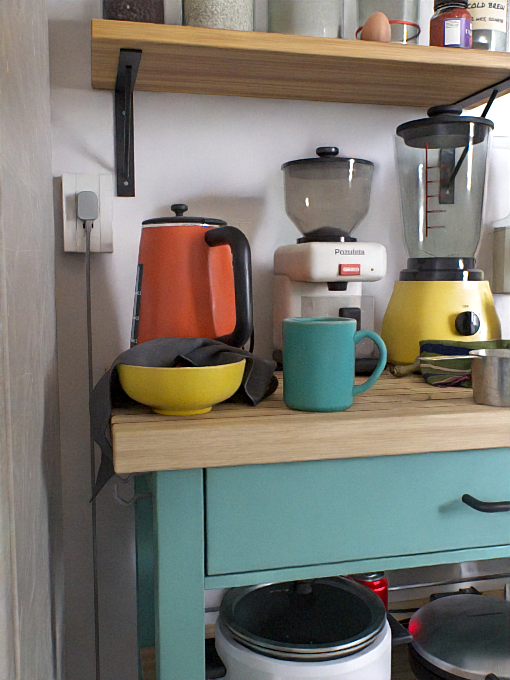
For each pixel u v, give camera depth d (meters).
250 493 0.712
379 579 1.043
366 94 1.122
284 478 0.719
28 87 0.653
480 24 1.032
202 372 0.678
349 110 1.182
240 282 0.855
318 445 0.689
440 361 0.958
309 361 0.723
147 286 0.907
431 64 0.961
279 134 1.157
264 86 1.072
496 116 1.247
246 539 0.716
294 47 0.909
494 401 0.758
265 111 1.148
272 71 0.992
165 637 0.703
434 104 1.190
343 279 0.956
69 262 1.098
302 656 0.777
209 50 0.898
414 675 0.952
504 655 0.879
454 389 0.874
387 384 0.914
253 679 0.792
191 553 0.701
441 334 0.992
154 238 0.903
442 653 0.902
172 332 0.890
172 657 0.707
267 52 0.907
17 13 0.566
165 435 0.652
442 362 0.958
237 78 1.028
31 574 0.567
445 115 1.027
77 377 1.117
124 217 1.111
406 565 0.764
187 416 0.713
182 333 0.890
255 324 1.178
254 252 1.166
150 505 1.063
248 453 0.673
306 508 0.728
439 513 0.766
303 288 1.023
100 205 1.065
